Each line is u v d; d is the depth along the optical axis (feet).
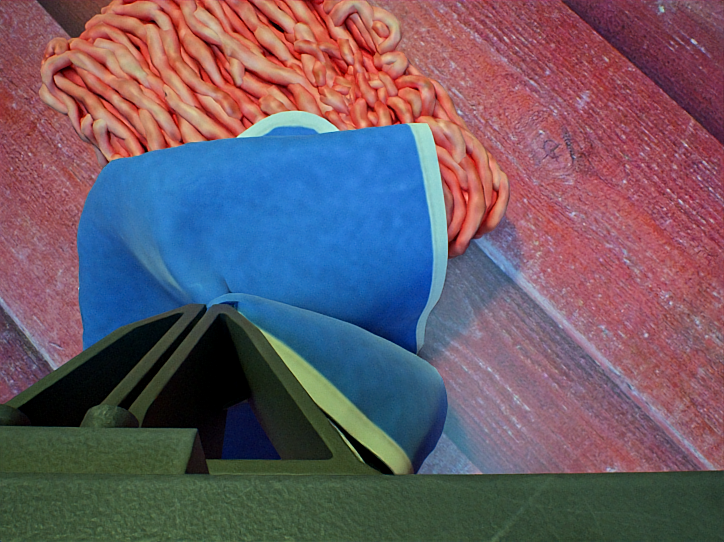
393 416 0.391
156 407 0.197
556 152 0.647
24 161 0.687
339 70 0.542
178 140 0.537
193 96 0.539
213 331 0.283
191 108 0.532
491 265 0.636
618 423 0.608
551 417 0.613
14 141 0.691
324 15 0.546
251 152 0.464
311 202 0.474
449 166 0.524
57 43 0.546
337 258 0.486
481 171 0.534
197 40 0.542
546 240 0.636
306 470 0.205
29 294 0.667
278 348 0.338
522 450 0.611
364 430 0.367
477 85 0.662
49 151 0.687
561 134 0.649
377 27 0.525
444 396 0.495
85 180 0.679
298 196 0.472
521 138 0.651
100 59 0.550
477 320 0.630
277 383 0.249
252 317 0.331
